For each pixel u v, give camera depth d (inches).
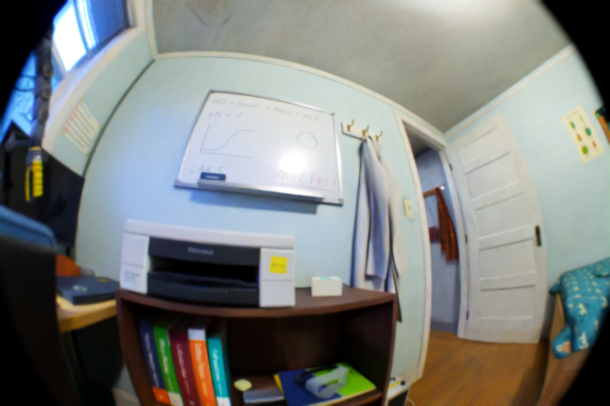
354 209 34.75
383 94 51.98
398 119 50.62
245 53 37.52
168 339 11.39
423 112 56.35
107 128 20.49
